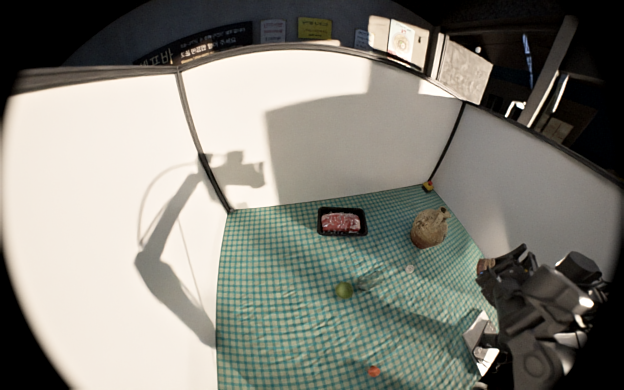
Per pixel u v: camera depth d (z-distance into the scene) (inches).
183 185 13.43
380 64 14.00
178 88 10.18
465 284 12.98
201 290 11.69
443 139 25.43
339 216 26.08
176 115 11.19
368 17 26.31
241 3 17.91
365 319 13.09
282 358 8.95
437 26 23.59
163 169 9.85
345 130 20.84
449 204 28.12
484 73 36.84
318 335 11.74
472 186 20.68
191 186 15.23
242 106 15.38
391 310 13.50
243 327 11.54
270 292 16.25
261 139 19.24
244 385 5.26
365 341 10.56
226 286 15.77
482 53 27.60
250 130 17.92
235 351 8.61
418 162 29.11
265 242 22.62
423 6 19.21
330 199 30.82
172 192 11.20
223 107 14.67
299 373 7.48
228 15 19.63
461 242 19.91
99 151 2.81
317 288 17.16
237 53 10.13
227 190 23.90
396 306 13.82
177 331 5.29
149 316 3.74
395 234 23.83
